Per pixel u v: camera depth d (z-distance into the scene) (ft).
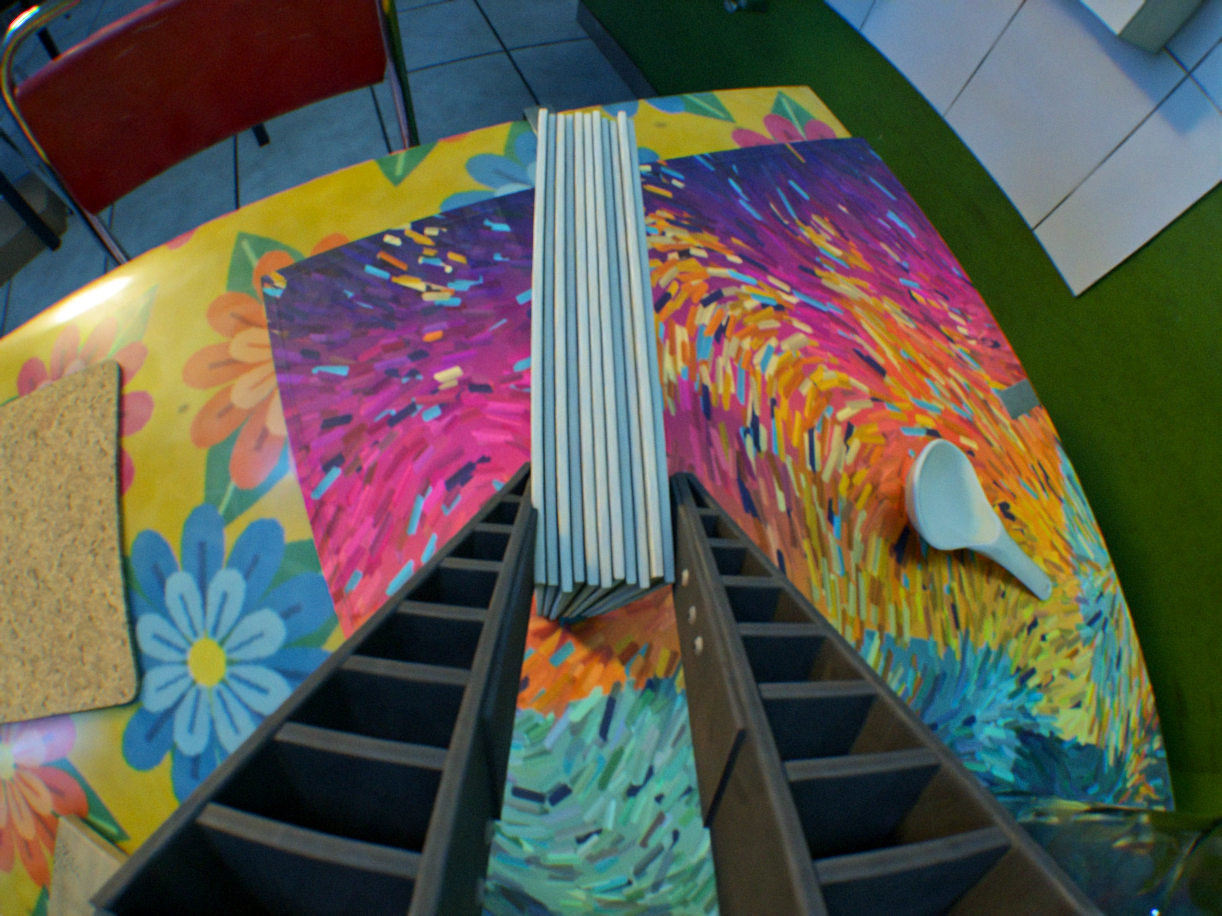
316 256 0.817
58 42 4.147
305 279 0.802
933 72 1.923
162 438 0.696
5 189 2.420
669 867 0.629
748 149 1.019
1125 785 0.732
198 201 3.561
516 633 0.253
